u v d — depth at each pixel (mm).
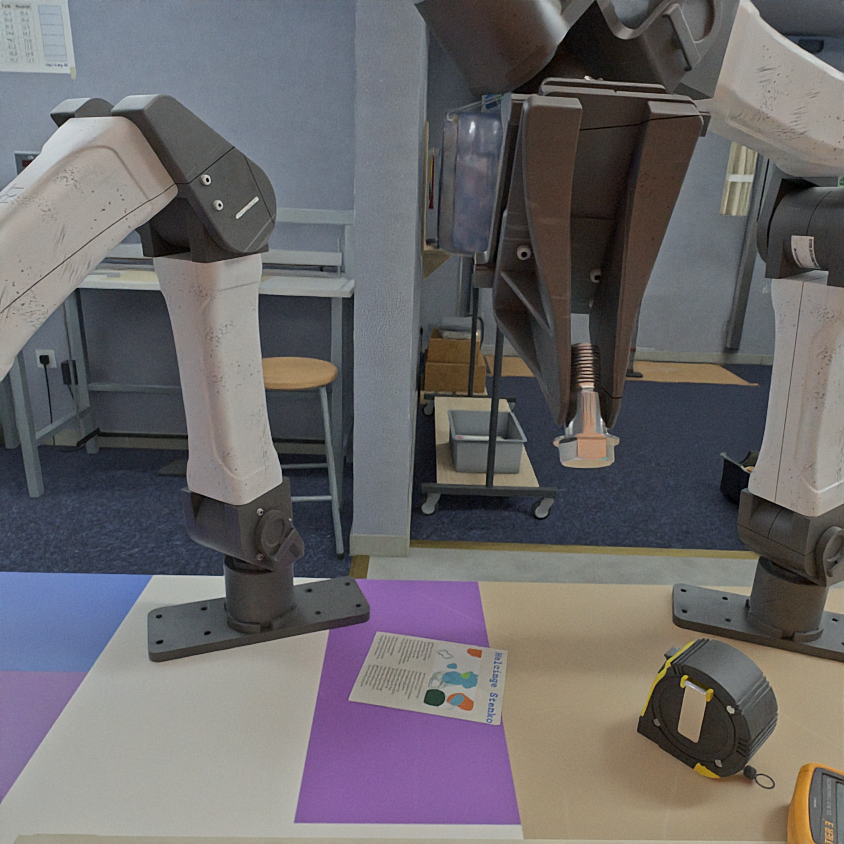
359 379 2162
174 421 3202
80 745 496
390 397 2180
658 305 5310
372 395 2179
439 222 2516
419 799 463
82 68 2732
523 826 446
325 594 676
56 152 398
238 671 579
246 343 529
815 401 542
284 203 2891
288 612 630
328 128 2798
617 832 444
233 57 2717
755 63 392
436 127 4914
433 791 469
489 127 2292
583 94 260
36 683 556
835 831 410
